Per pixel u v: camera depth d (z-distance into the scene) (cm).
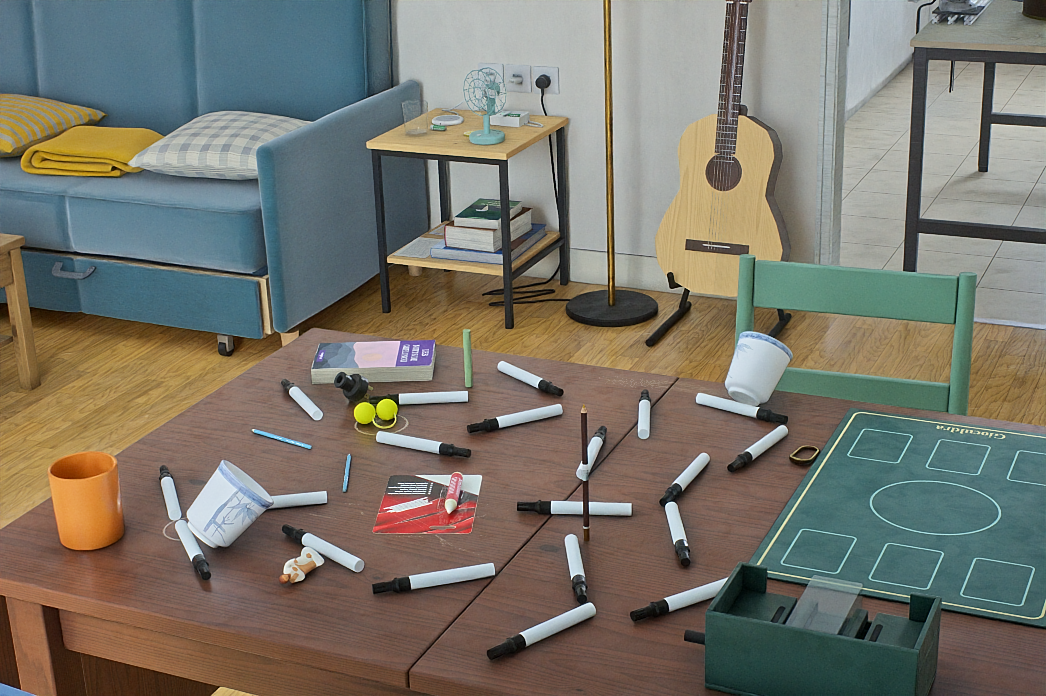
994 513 198.4
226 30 504.2
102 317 494.8
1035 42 455.9
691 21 466.5
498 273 470.2
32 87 541.0
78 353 467.4
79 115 512.3
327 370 244.1
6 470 396.0
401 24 505.1
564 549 194.4
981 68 775.5
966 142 650.3
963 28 477.8
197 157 459.3
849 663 158.1
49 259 474.1
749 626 161.3
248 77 505.8
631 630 177.0
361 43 487.4
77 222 464.7
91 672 225.6
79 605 188.4
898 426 222.7
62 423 421.3
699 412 230.2
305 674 184.0
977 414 407.1
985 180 599.4
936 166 619.1
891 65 723.1
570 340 463.7
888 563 187.9
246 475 200.9
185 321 461.4
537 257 484.5
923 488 205.2
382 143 468.3
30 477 391.9
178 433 229.5
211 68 510.1
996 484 205.5
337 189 467.4
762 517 200.2
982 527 195.2
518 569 190.3
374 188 475.7
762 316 476.3
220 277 451.2
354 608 183.3
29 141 491.9
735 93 445.3
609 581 187.0
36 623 195.9
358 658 173.7
